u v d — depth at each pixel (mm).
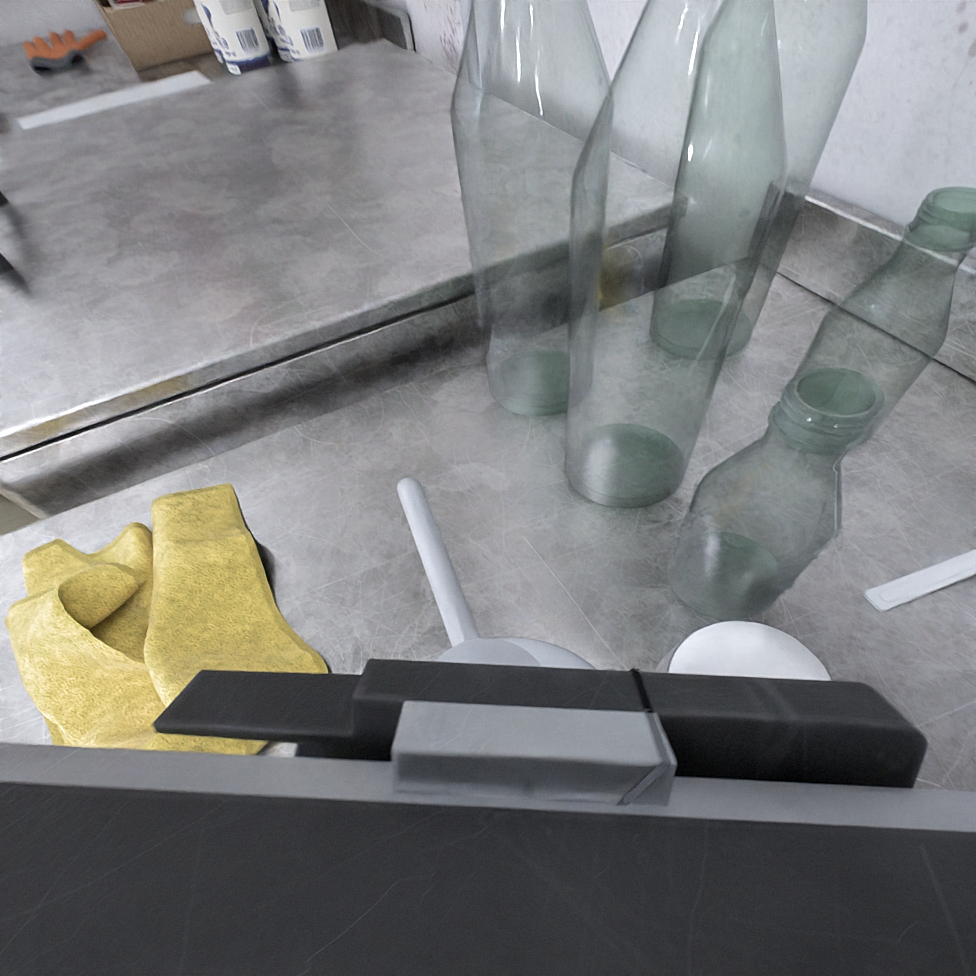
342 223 479
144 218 521
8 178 613
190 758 51
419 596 324
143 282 451
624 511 346
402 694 54
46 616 289
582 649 296
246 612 320
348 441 405
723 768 55
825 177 418
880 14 341
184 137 637
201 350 388
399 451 394
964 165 341
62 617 285
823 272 439
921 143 355
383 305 405
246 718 56
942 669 273
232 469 399
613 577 320
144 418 391
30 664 291
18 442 365
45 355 402
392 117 614
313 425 418
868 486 341
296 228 481
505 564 331
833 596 301
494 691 55
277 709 58
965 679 270
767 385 399
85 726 288
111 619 330
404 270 425
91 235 510
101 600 312
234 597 322
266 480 389
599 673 59
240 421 429
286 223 489
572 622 306
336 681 62
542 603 314
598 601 312
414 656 302
